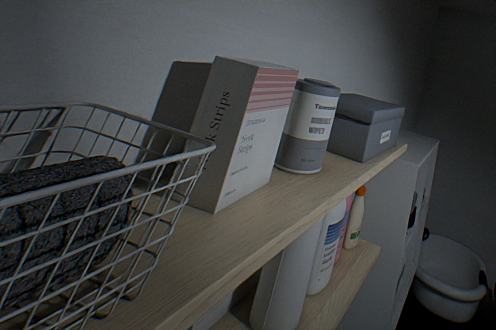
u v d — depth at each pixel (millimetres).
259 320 642
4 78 319
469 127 2347
